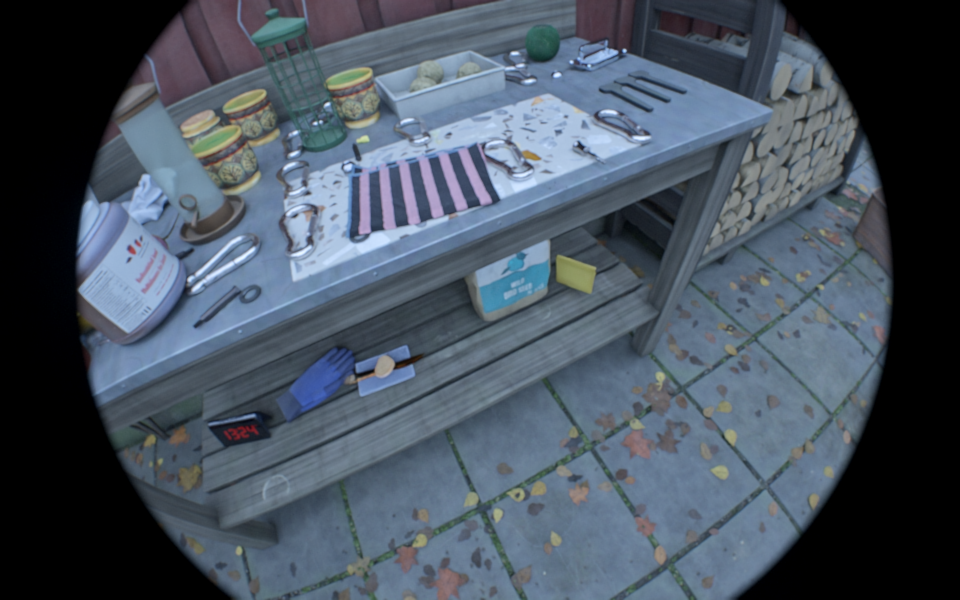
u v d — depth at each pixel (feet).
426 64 2.254
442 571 2.728
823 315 3.794
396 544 2.905
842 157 4.606
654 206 4.575
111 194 2.091
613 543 2.722
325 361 3.188
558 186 1.470
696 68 2.835
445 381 3.005
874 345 3.392
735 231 4.229
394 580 2.716
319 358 3.309
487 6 2.486
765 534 2.516
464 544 2.863
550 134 1.758
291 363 3.306
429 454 3.417
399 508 3.109
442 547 2.864
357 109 2.010
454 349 3.202
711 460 3.029
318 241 1.410
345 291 1.296
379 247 1.348
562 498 3.018
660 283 3.015
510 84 2.302
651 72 2.225
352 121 2.074
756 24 2.125
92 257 0.906
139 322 1.103
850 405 3.048
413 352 3.233
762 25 2.087
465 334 3.302
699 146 1.668
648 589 2.451
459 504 3.083
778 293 4.103
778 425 3.113
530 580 2.624
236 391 3.158
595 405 3.542
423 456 3.410
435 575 2.715
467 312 3.461
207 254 1.477
